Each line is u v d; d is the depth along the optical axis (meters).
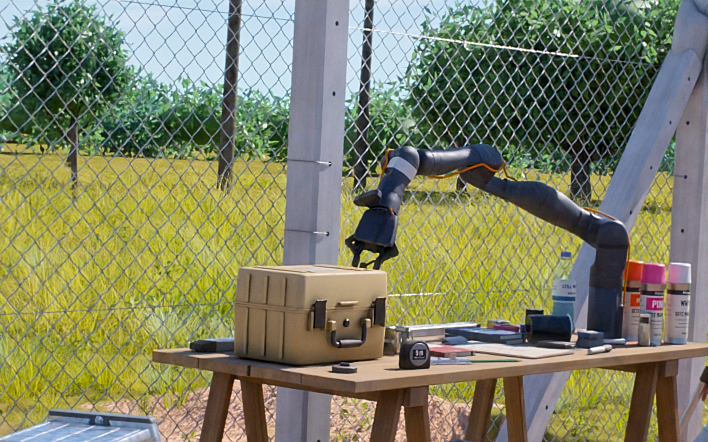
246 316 4.472
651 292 5.294
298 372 4.296
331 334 4.446
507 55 45.892
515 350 4.943
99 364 9.682
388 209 4.879
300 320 4.381
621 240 5.289
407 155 4.958
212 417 4.684
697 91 6.886
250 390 4.775
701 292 6.937
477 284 16.482
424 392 4.391
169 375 9.300
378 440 4.357
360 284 4.535
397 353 4.785
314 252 5.294
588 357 4.914
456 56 45.739
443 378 4.429
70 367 10.264
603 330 5.295
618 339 5.304
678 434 5.331
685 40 6.806
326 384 4.236
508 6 48.420
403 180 4.945
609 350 5.075
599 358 4.937
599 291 5.294
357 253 4.832
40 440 3.324
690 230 6.906
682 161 6.926
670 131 6.713
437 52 48.495
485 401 5.531
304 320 4.386
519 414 5.660
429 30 45.726
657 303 5.297
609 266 5.286
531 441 6.182
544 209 5.245
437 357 4.738
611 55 44.314
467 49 47.003
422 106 49.846
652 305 5.295
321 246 5.312
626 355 5.038
